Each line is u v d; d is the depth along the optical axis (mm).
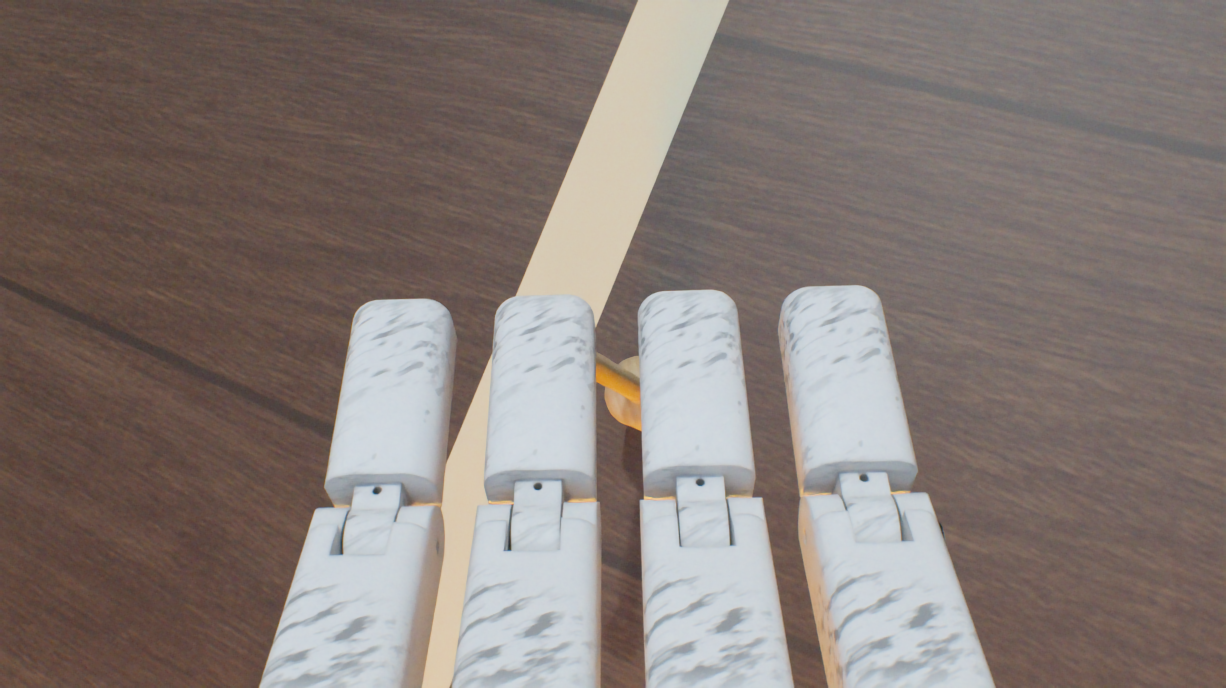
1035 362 283
